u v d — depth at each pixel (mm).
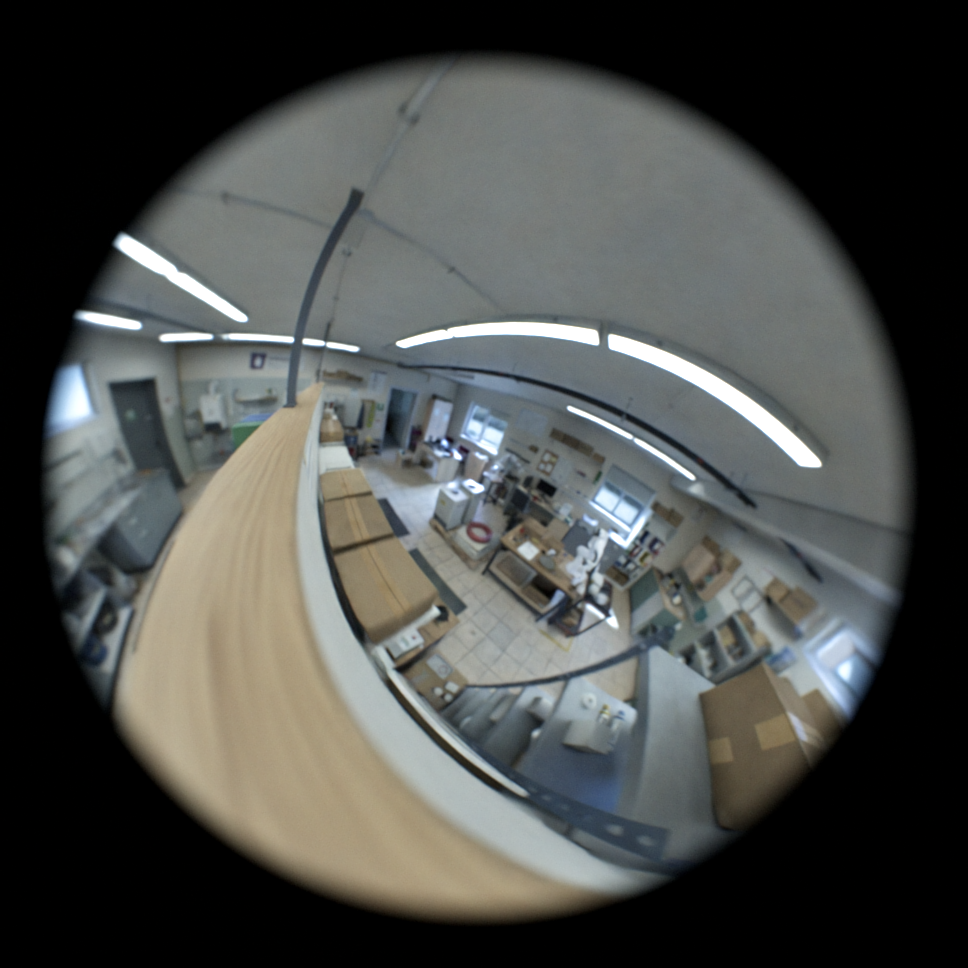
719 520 1372
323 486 497
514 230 163
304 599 62
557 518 3372
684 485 1634
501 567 2429
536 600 1982
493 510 4248
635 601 2277
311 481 348
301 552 120
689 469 1334
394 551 418
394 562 389
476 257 312
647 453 2362
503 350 1374
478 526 2900
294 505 107
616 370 779
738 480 499
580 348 778
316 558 197
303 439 200
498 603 2068
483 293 562
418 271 414
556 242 168
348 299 608
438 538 2829
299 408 329
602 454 3179
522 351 1240
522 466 4178
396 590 325
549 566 1844
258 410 1656
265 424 181
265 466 112
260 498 83
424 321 1049
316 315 748
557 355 1036
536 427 4107
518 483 4601
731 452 419
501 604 2064
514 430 4528
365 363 3108
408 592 334
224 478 63
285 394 1979
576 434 3494
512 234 180
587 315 459
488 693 624
